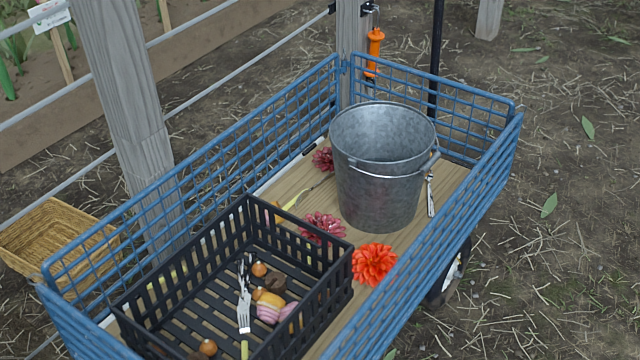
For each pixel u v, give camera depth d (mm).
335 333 1257
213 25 2987
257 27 3170
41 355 1616
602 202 2061
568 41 2946
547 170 2200
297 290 1332
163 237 1485
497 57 2845
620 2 3256
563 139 2341
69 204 2139
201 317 1287
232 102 2618
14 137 2311
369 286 1350
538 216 2018
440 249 1292
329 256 1423
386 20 3186
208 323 1286
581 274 1821
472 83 2676
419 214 1523
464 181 1253
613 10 3193
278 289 1305
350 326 986
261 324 1280
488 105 2538
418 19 3183
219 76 2792
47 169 2297
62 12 2315
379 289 1042
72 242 1153
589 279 1805
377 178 1329
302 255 1353
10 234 1901
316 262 1333
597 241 1923
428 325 1697
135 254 1305
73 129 2484
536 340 1648
